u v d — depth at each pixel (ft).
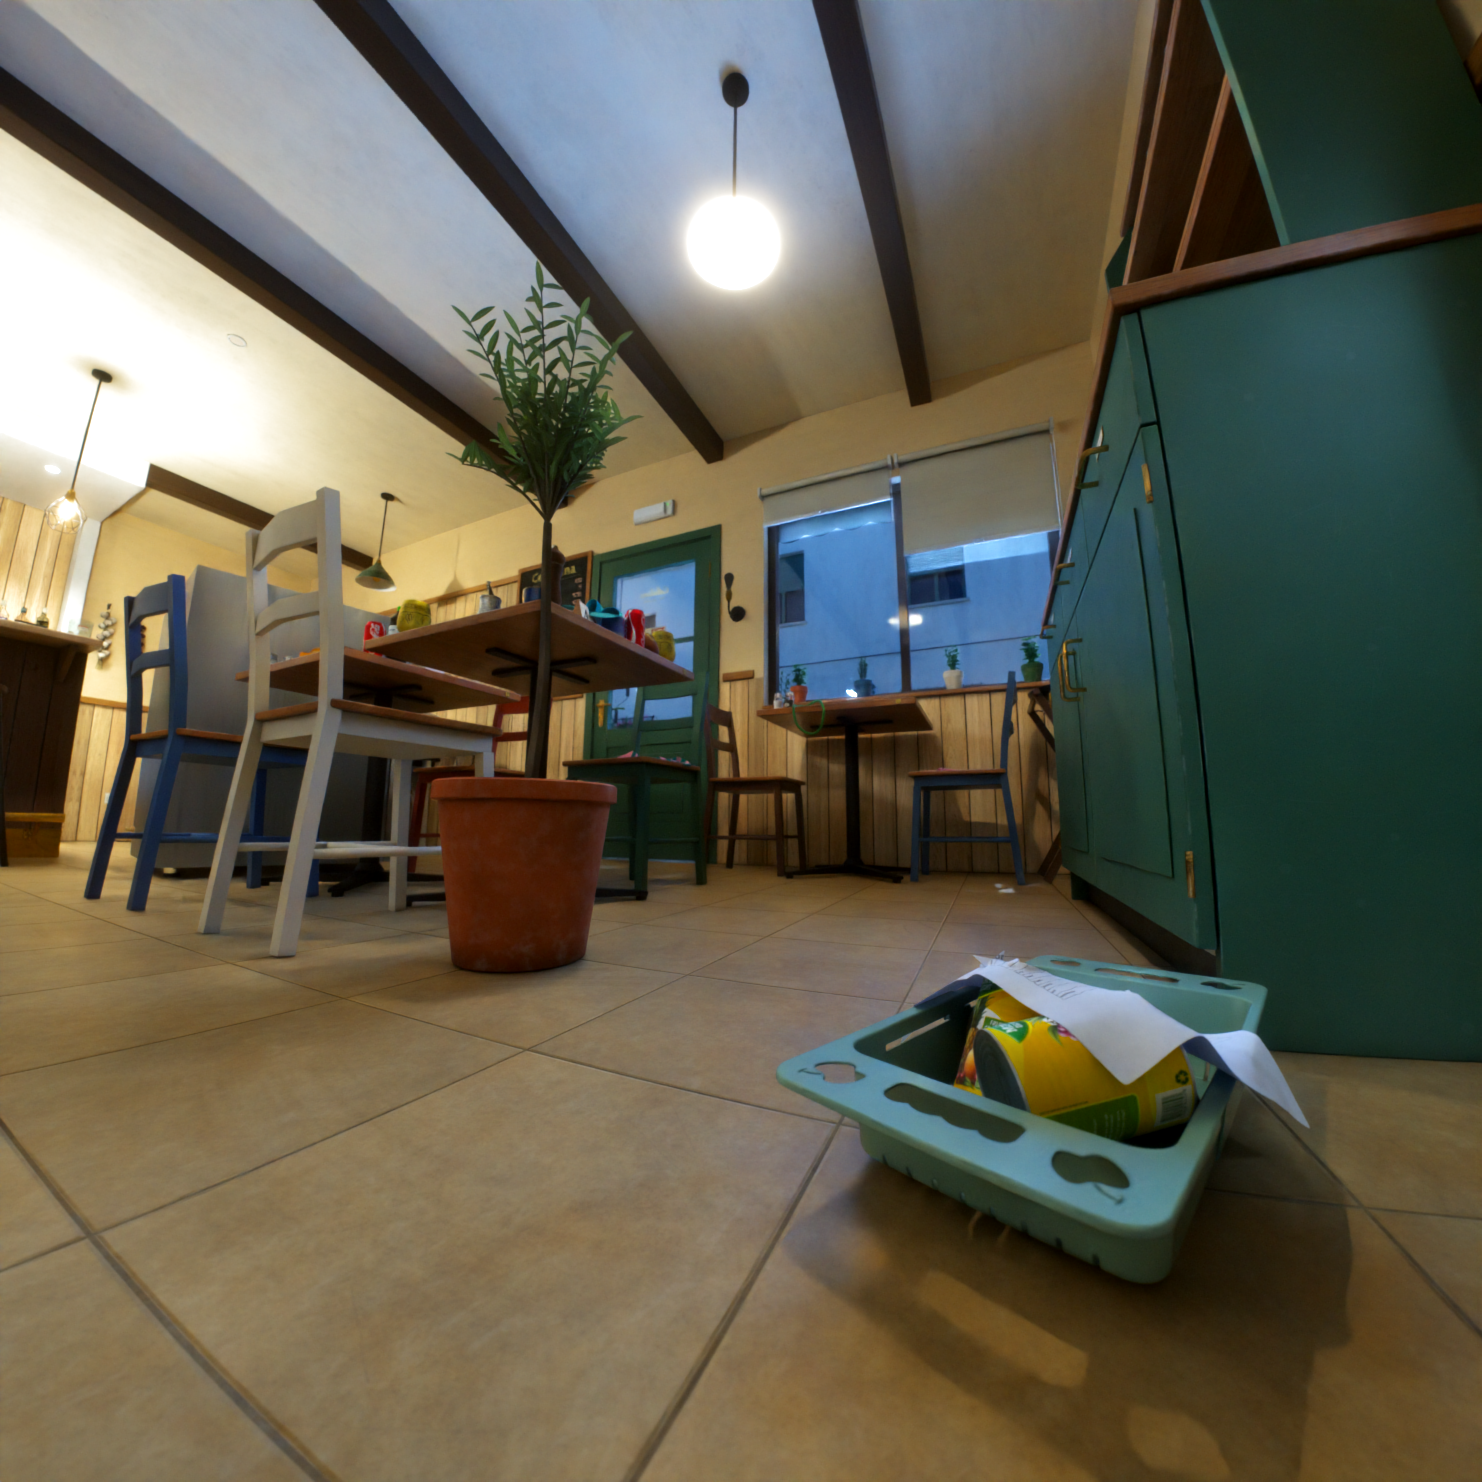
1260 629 1.886
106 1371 0.617
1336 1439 0.550
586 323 9.005
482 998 2.377
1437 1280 0.753
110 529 13.740
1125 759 2.767
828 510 10.672
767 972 2.894
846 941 3.671
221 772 6.632
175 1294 0.760
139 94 5.350
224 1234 0.904
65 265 7.215
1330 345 1.874
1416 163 1.788
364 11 4.657
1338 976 1.670
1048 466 9.117
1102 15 4.956
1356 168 1.876
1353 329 1.845
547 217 7.067
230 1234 0.906
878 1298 0.841
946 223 7.299
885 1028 1.377
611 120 6.108
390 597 16.488
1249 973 1.776
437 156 6.397
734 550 11.546
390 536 15.912
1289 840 1.778
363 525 15.259
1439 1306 0.706
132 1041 1.687
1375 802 1.687
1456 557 1.657
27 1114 1.190
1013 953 3.270
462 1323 0.774
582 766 6.522
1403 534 1.729
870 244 7.648
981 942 3.597
